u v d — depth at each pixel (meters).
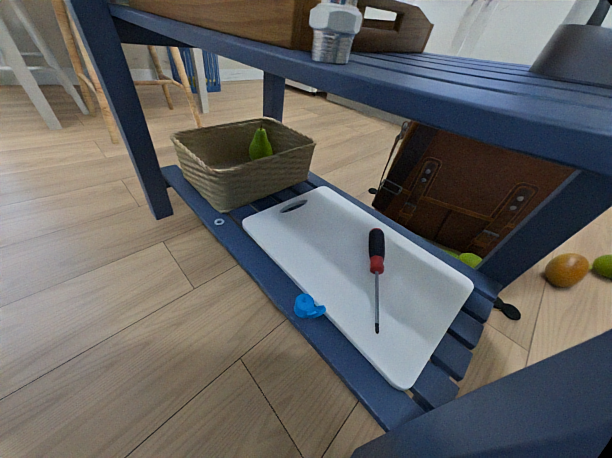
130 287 0.496
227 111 1.437
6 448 0.315
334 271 0.404
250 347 0.430
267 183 0.545
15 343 0.405
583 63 0.205
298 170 0.598
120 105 0.469
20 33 1.273
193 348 0.419
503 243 0.416
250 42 0.218
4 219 0.605
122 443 0.327
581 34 0.204
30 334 0.416
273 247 0.432
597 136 0.085
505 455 0.104
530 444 0.095
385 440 0.246
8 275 0.494
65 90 1.380
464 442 0.130
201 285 0.516
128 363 0.394
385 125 1.552
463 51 1.169
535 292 0.600
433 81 0.144
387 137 1.377
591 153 0.087
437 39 1.228
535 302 0.577
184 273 0.534
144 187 0.585
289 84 2.014
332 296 0.366
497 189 0.544
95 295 0.476
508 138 0.100
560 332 0.524
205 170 0.438
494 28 1.080
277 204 0.552
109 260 0.541
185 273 0.535
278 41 0.210
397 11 0.276
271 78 0.669
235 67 2.062
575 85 0.177
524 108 0.102
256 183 0.519
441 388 0.297
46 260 0.527
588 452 0.080
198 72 1.234
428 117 0.118
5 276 0.492
